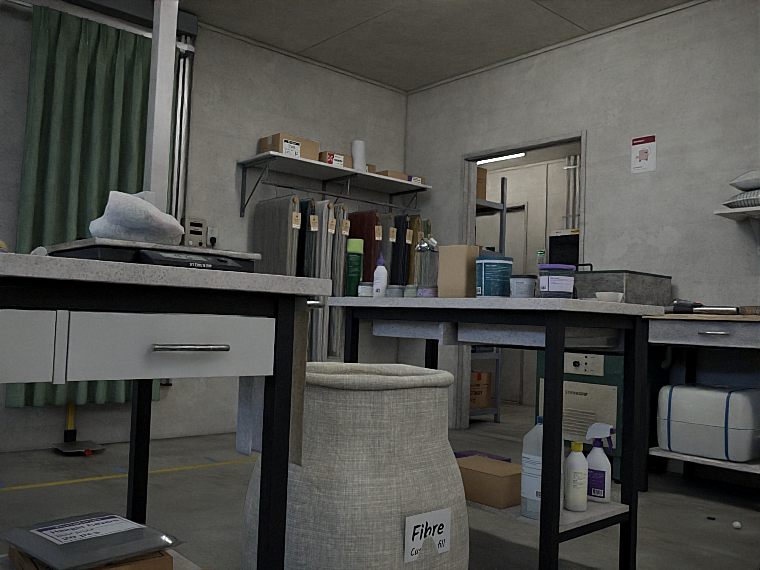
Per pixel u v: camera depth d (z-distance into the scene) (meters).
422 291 2.282
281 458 1.324
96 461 3.567
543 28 4.370
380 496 1.641
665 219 3.971
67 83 3.777
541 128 4.669
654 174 4.037
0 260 0.959
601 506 2.151
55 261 1.008
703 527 2.782
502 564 2.280
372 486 1.643
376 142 5.486
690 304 3.695
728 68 3.746
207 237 4.467
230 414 4.601
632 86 4.176
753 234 3.600
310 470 1.671
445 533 1.732
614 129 4.252
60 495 2.896
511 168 7.077
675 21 3.991
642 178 4.093
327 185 5.158
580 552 2.427
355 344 2.604
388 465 1.676
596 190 4.323
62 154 3.760
